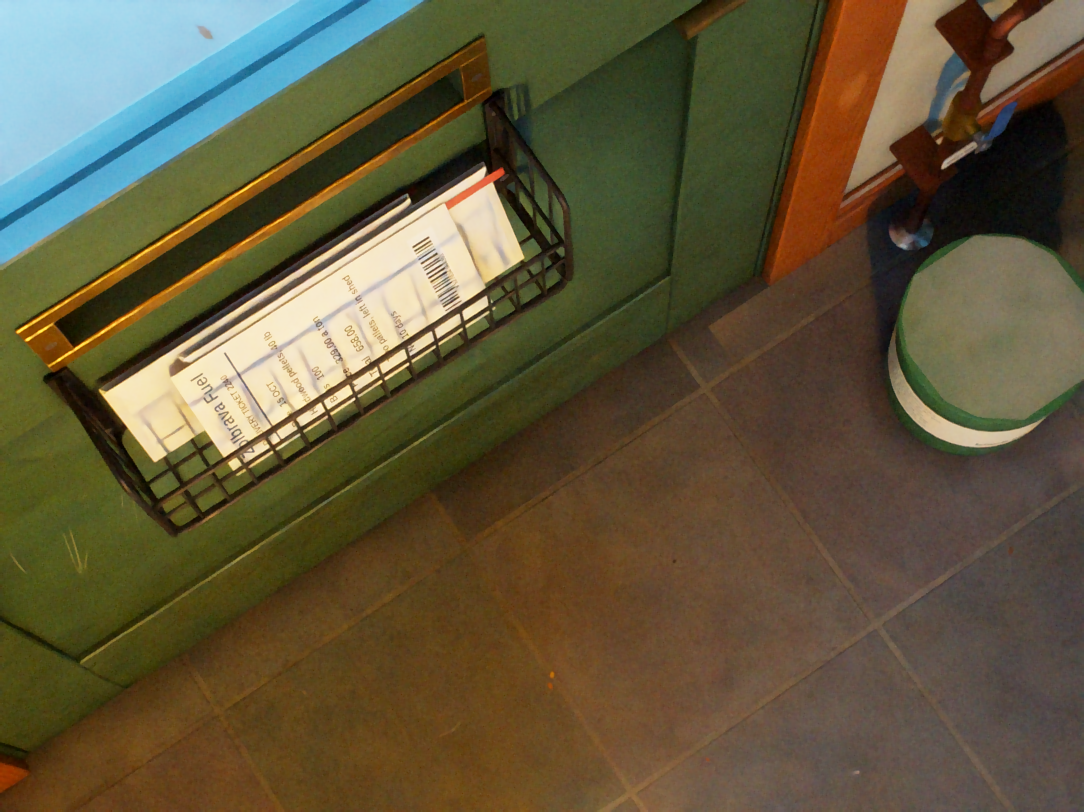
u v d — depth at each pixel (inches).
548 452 85.99
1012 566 84.15
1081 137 88.78
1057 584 83.91
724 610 84.07
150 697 83.92
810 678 83.26
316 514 77.91
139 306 50.75
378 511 83.25
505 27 49.66
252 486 56.52
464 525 85.32
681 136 66.09
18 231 44.85
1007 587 83.94
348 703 83.60
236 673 84.06
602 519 85.20
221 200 48.36
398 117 51.81
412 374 56.64
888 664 83.30
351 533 83.71
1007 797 81.82
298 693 83.77
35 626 69.87
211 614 81.42
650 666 83.59
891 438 85.68
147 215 46.75
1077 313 79.33
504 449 86.09
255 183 48.46
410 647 84.10
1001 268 79.89
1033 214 87.97
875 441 85.67
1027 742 82.34
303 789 82.78
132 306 50.76
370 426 73.30
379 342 56.26
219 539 74.17
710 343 86.97
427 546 85.14
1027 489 84.95
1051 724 82.49
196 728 83.54
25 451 55.60
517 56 51.63
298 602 84.72
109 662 78.40
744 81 64.05
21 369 49.93
